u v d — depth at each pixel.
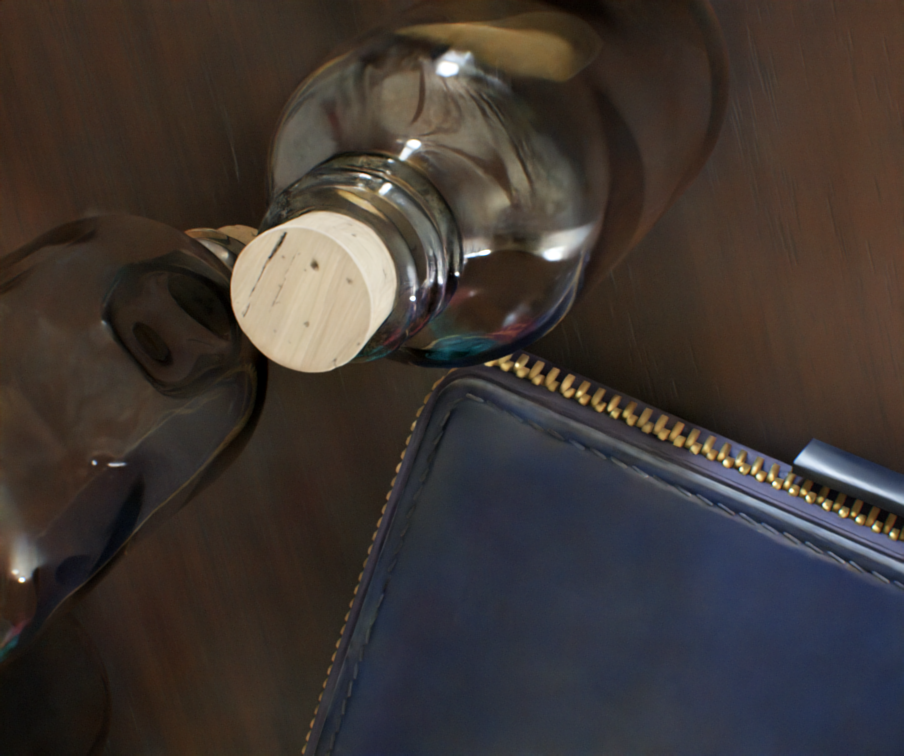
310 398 0.367
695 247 0.339
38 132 0.368
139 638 0.393
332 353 0.247
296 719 0.388
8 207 0.374
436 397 0.343
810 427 0.342
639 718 0.343
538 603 0.343
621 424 0.335
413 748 0.358
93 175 0.367
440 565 0.347
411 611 0.352
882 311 0.333
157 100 0.360
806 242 0.333
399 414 0.363
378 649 0.356
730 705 0.337
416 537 0.348
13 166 0.372
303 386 0.367
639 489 0.333
